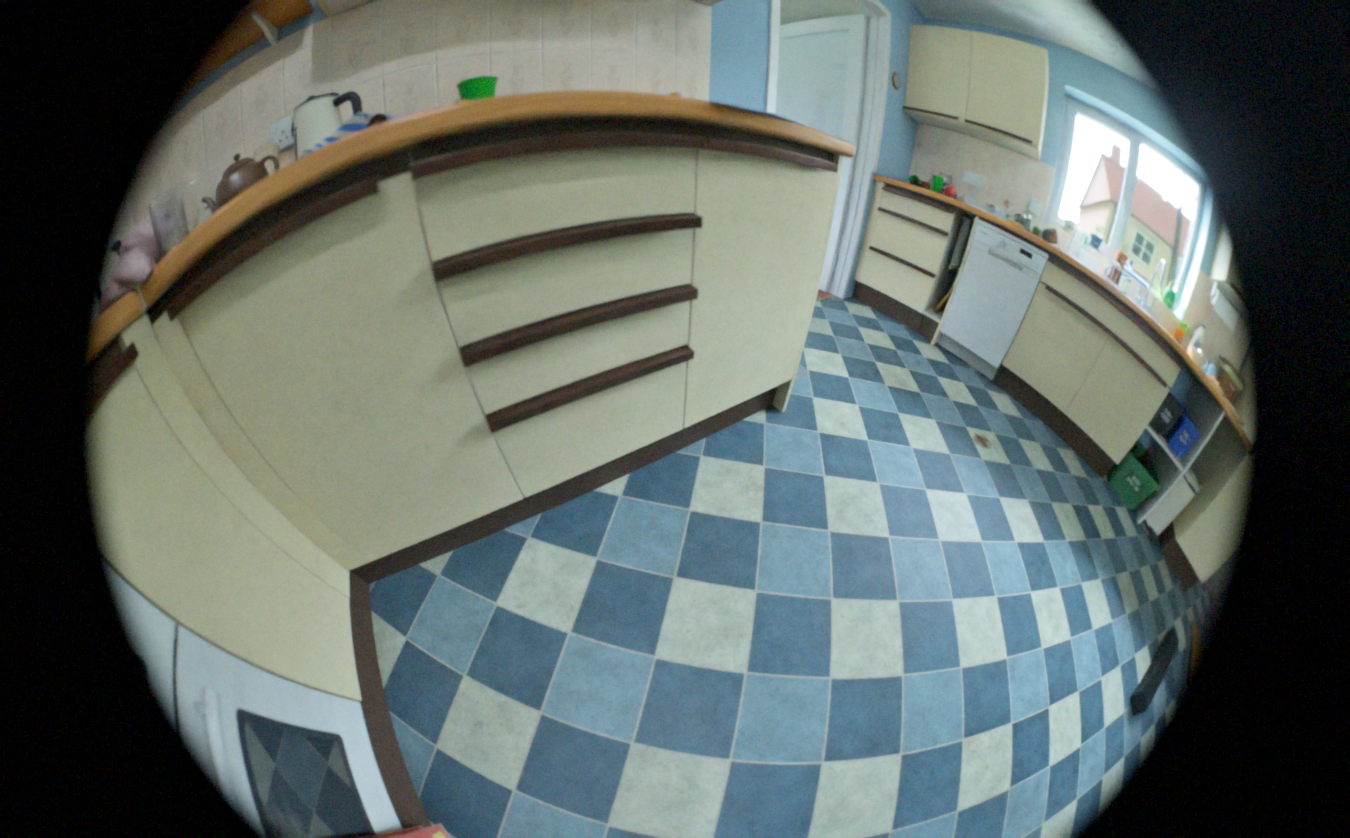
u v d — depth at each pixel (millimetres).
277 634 213
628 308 572
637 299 585
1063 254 776
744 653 611
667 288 628
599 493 932
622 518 874
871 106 1245
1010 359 1269
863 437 1110
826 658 584
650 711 516
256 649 152
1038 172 889
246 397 245
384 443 457
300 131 242
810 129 514
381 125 203
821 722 473
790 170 588
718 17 653
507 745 423
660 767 424
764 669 580
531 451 667
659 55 697
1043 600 536
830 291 2184
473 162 302
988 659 476
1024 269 1018
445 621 610
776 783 382
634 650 618
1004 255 1090
